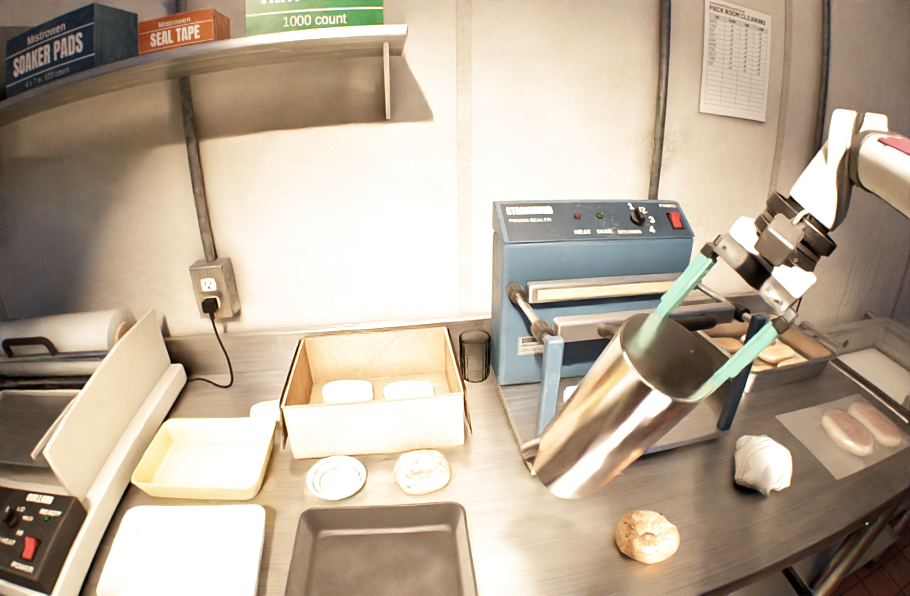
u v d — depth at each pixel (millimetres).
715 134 953
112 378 659
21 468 500
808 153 1014
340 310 984
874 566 1158
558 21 800
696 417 788
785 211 292
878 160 199
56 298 836
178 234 846
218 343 937
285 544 569
